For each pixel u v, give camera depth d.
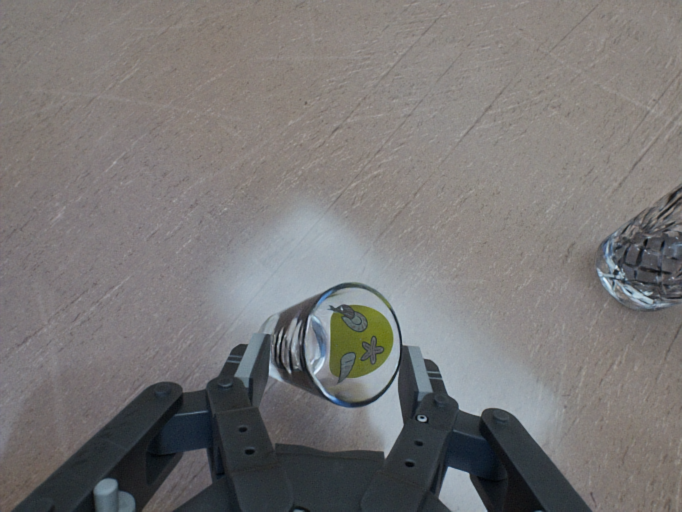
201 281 0.326
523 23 0.435
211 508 0.108
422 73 0.406
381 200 0.359
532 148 0.386
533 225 0.360
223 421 0.128
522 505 0.125
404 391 0.183
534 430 0.306
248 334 0.315
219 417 0.130
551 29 0.435
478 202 0.364
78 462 0.116
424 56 0.413
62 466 0.115
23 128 0.360
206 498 0.110
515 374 0.318
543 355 0.324
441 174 0.371
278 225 0.345
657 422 0.313
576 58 0.424
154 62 0.390
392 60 0.409
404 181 0.366
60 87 0.375
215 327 0.316
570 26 0.438
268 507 0.099
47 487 0.108
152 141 0.363
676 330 0.338
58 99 0.371
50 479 0.111
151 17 0.407
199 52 0.397
